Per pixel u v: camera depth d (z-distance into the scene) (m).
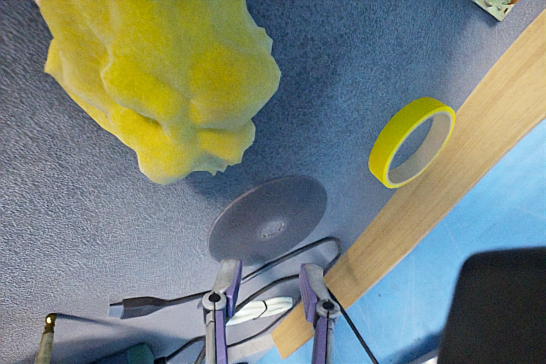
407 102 0.187
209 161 0.121
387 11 0.125
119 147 0.113
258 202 0.185
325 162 0.192
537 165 0.206
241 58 0.080
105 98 0.082
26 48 0.075
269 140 0.153
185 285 0.225
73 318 0.185
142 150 0.092
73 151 0.104
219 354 0.089
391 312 0.325
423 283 0.291
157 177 0.101
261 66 0.084
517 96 0.199
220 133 0.102
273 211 0.201
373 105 0.172
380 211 0.318
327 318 0.113
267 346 0.525
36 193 0.108
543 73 0.187
